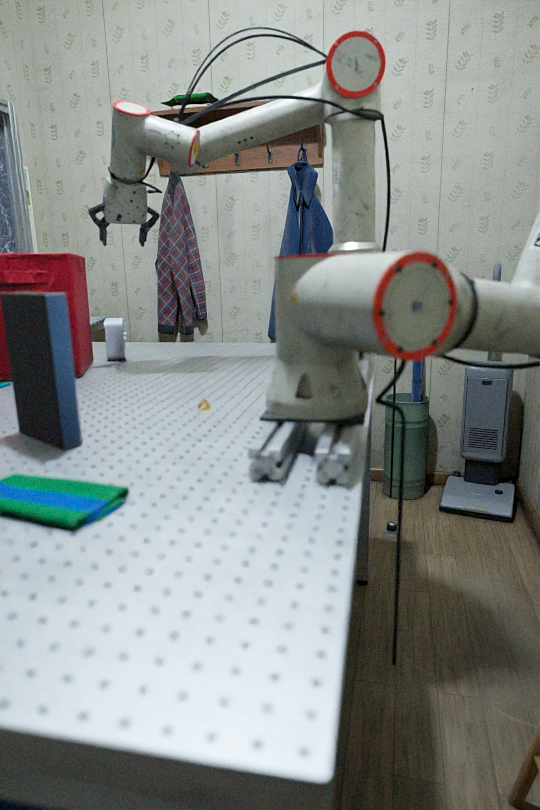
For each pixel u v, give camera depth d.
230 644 0.367
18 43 2.661
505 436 2.464
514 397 2.625
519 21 2.262
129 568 0.464
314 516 0.552
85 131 2.797
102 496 0.589
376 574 2.004
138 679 0.338
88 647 0.367
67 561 0.478
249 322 2.839
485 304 0.660
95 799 0.321
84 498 0.587
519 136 2.360
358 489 0.617
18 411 0.853
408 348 0.598
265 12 2.473
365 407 0.763
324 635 0.374
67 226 2.945
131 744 0.291
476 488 2.547
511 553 2.127
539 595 1.855
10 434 0.860
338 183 1.153
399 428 2.560
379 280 0.565
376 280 0.569
